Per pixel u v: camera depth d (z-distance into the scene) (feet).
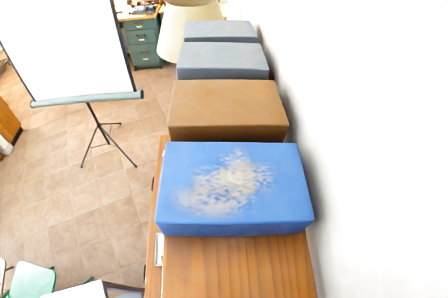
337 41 0.759
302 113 1.166
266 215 0.850
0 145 6.443
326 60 0.864
